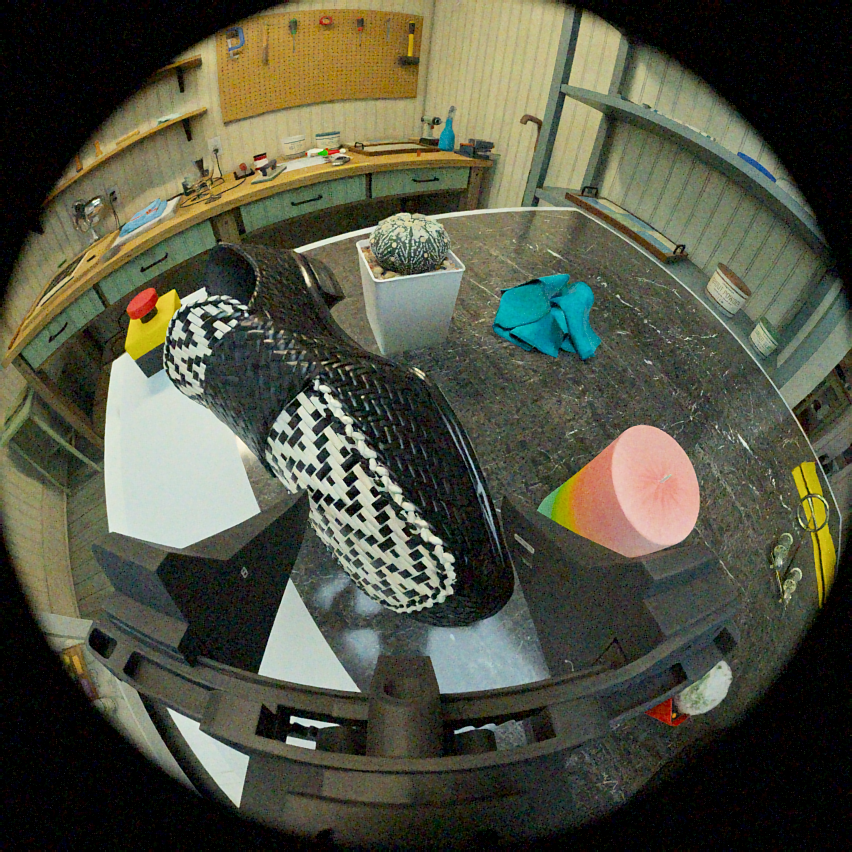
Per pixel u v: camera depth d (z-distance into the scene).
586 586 0.066
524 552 0.099
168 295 0.252
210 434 0.229
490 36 0.596
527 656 0.159
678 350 0.344
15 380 0.571
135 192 0.744
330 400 0.108
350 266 0.364
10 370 0.524
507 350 0.300
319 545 0.192
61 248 0.583
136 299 0.213
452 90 1.005
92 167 0.402
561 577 0.077
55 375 0.894
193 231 0.737
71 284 0.511
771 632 0.127
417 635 0.166
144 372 0.246
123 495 0.186
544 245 0.450
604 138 0.637
